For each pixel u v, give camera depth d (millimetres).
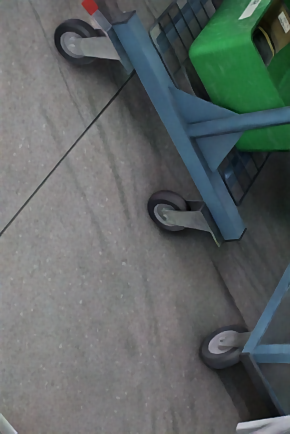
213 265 2537
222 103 2200
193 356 2443
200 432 2441
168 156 2429
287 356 2222
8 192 2013
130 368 2258
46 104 2117
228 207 2235
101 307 2200
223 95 2183
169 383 2362
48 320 2071
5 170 2011
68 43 2123
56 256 2104
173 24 2134
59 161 2140
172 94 2105
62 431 2074
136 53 2054
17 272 2014
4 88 2026
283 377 2280
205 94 2571
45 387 2047
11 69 2045
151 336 2325
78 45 2108
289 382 2282
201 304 2485
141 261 2319
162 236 2386
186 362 2419
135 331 2282
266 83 2098
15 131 2041
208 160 2177
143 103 2371
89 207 2196
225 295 2568
